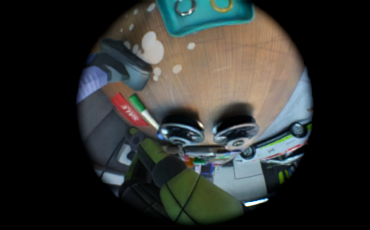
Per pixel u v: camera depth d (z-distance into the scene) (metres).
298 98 0.809
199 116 0.155
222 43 0.063
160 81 0.106
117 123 0.213
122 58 0.052
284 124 1.562
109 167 0.121
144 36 0.058
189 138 0.145
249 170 3.616
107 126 0.166
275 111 0.120
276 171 2.499
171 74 0.097
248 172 3.531
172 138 0.142
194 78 0.099
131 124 0.252
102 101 0.132
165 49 0.073
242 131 0.126
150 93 0.125
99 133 0.129
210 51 0.072
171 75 0.099
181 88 0.113
